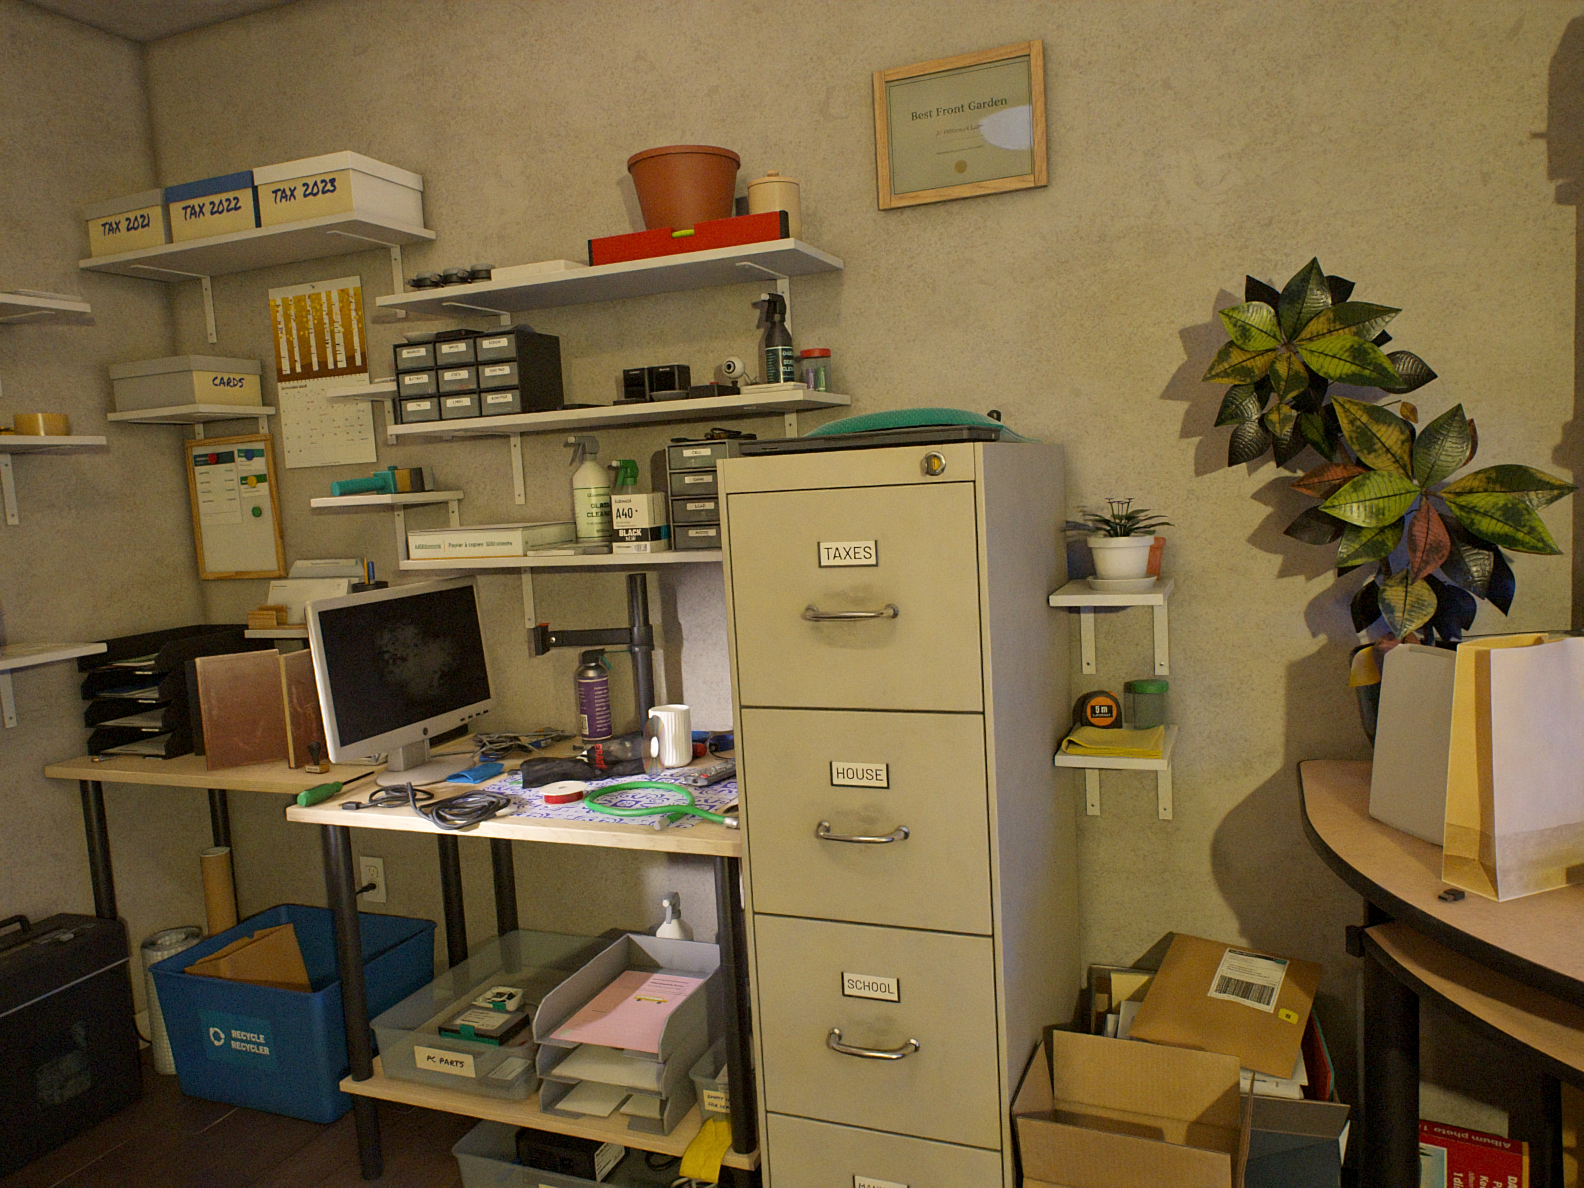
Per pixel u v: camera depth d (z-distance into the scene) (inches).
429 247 101.24
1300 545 77.55
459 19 97.40
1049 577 75.56
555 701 101.82
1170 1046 65.68
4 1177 89.01
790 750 63.63
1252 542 78.67
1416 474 66.88
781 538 62.35
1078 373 81.70
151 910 110.71
